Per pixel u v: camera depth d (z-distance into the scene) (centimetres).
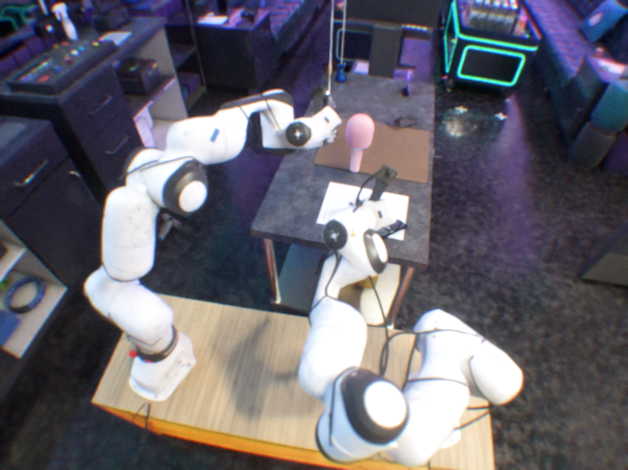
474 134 281.6
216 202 229.5
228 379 105.3
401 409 51.5
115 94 181.4
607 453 136.7
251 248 206.4
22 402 147.6
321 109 108.8
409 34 182.8
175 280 191.9
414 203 127.7
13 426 140.6
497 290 189.9
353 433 51.6
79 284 188.9
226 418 98.2
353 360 61.7
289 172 137.4
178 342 102.3
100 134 177.4
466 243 210.4
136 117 207.2
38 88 146.6
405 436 55.8
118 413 109.3
